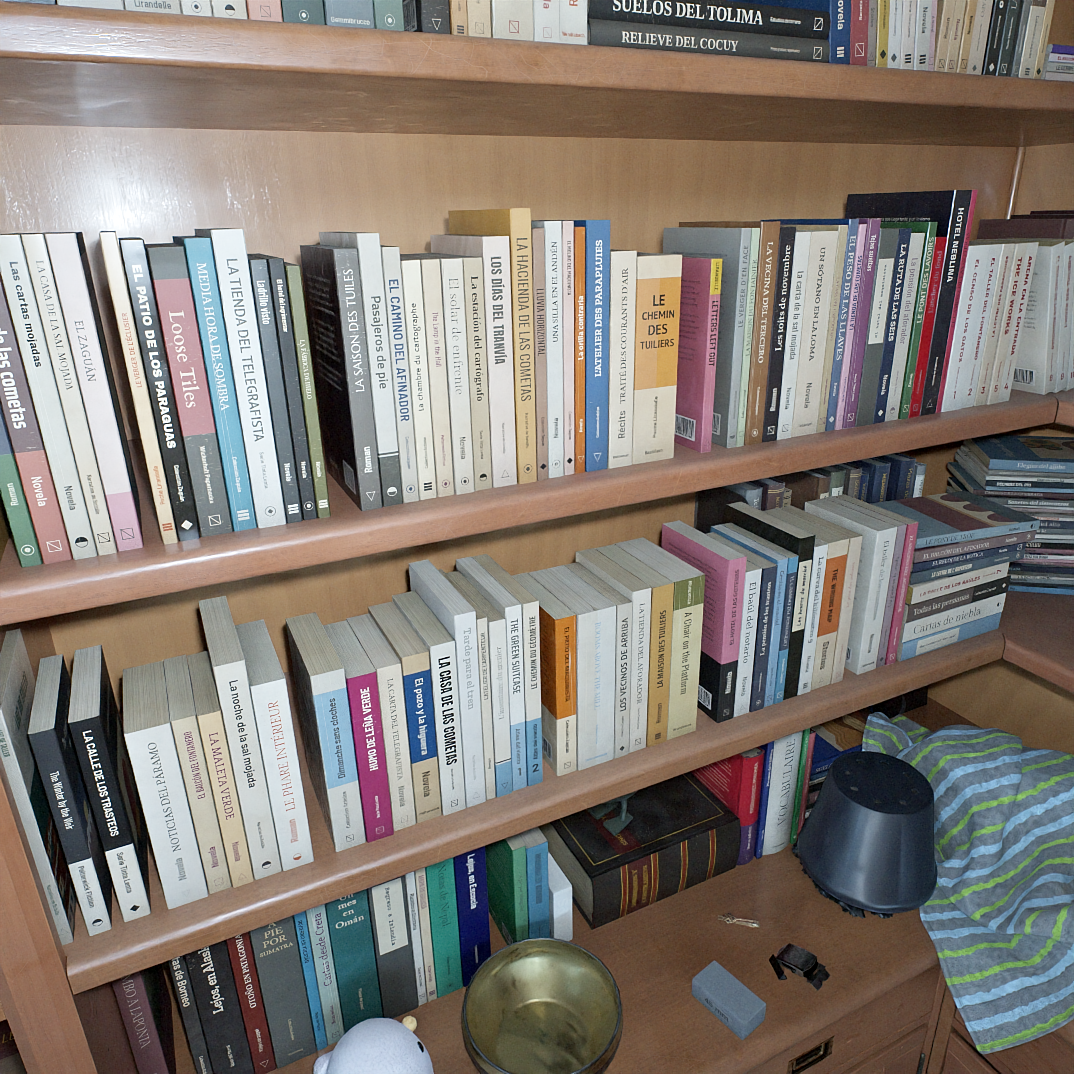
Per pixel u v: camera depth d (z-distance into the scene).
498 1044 1.004
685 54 0.621
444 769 0.777
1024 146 1.312
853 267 0.802
